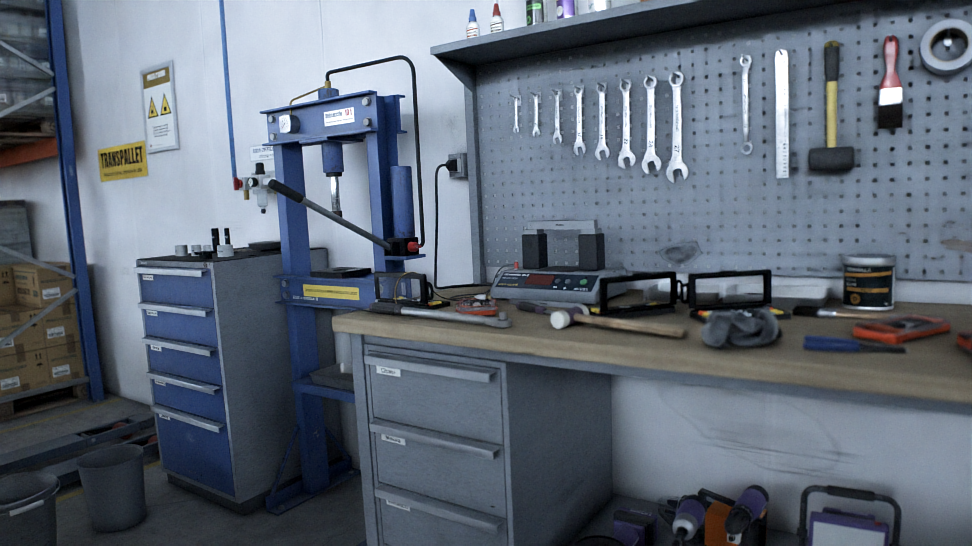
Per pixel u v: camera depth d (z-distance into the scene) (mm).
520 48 1927
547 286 1779
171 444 2624
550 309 1679
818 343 1131
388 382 1681
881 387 996
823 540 1440
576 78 1949
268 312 2476
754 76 1660
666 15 1614
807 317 1421
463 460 1568
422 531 1683
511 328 1464
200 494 2582
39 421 3597
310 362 2532
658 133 1827
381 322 1613
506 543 1525
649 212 1874
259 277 2437
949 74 1401
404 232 2123
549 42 1865
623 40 1849
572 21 1680
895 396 1024
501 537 1532
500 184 2155
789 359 1090
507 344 1401
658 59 1798
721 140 1730
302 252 2482
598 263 1799
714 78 1719
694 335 1306
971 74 1390
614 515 1777
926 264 1492
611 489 2012
